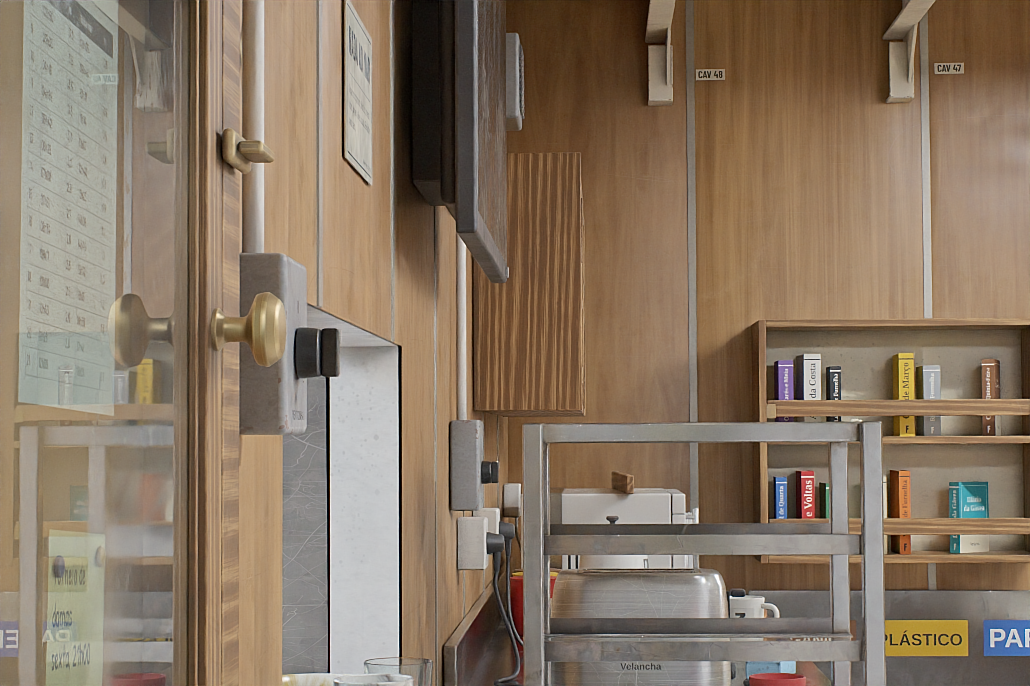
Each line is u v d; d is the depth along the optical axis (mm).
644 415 5197
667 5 4789
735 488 5178
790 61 5224
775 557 4947
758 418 4989
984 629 5120
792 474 5166
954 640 5122
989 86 5199
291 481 2820
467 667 3190
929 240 5185
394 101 2313
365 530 2365
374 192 2098
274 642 1428
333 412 2374
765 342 4972
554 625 2812
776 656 2481
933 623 5126
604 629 2809
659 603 2970
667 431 2502
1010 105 5194
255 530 1350
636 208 5223
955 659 5120
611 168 5230
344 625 2361
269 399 1216
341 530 2367
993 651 5117
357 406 2373
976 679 5116
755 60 5228
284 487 2820
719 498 5179
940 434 5011
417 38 2512
